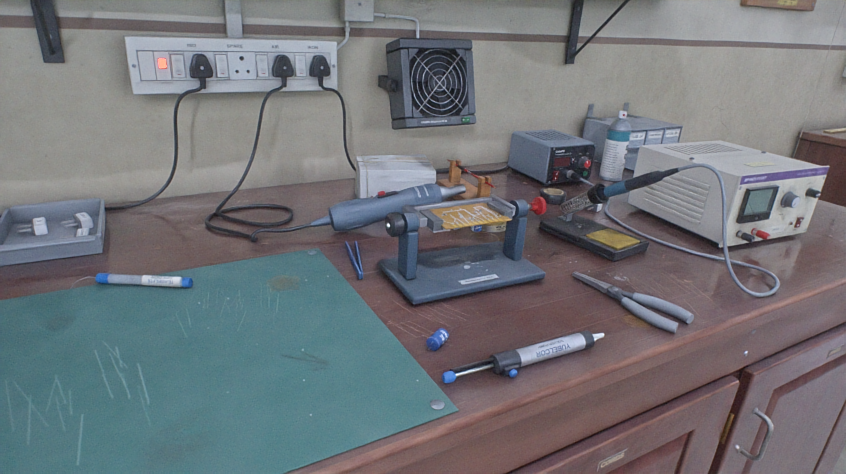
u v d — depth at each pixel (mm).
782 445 957
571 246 873
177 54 877
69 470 411
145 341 570
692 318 662
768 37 1721
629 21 1405
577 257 833
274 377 526
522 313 667
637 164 1027
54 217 857
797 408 923
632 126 1358
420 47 1042
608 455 652
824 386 951
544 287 735
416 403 501
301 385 517
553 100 1378
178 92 900
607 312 680
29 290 659
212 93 976
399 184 965
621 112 1198
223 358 550
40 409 470
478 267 746
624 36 1416
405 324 630
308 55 982
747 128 1852
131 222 873
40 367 522
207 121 989
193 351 558
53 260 736
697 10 1515
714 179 881
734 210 861
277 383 518
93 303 635
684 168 736
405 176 960
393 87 1050
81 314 612
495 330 628
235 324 609
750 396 803
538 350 565
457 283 699
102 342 565
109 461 421
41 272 703
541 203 760
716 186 879
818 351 875
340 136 1128
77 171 917
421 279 704
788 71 1846
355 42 1070
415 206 730
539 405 531
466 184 1107
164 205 953
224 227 874
